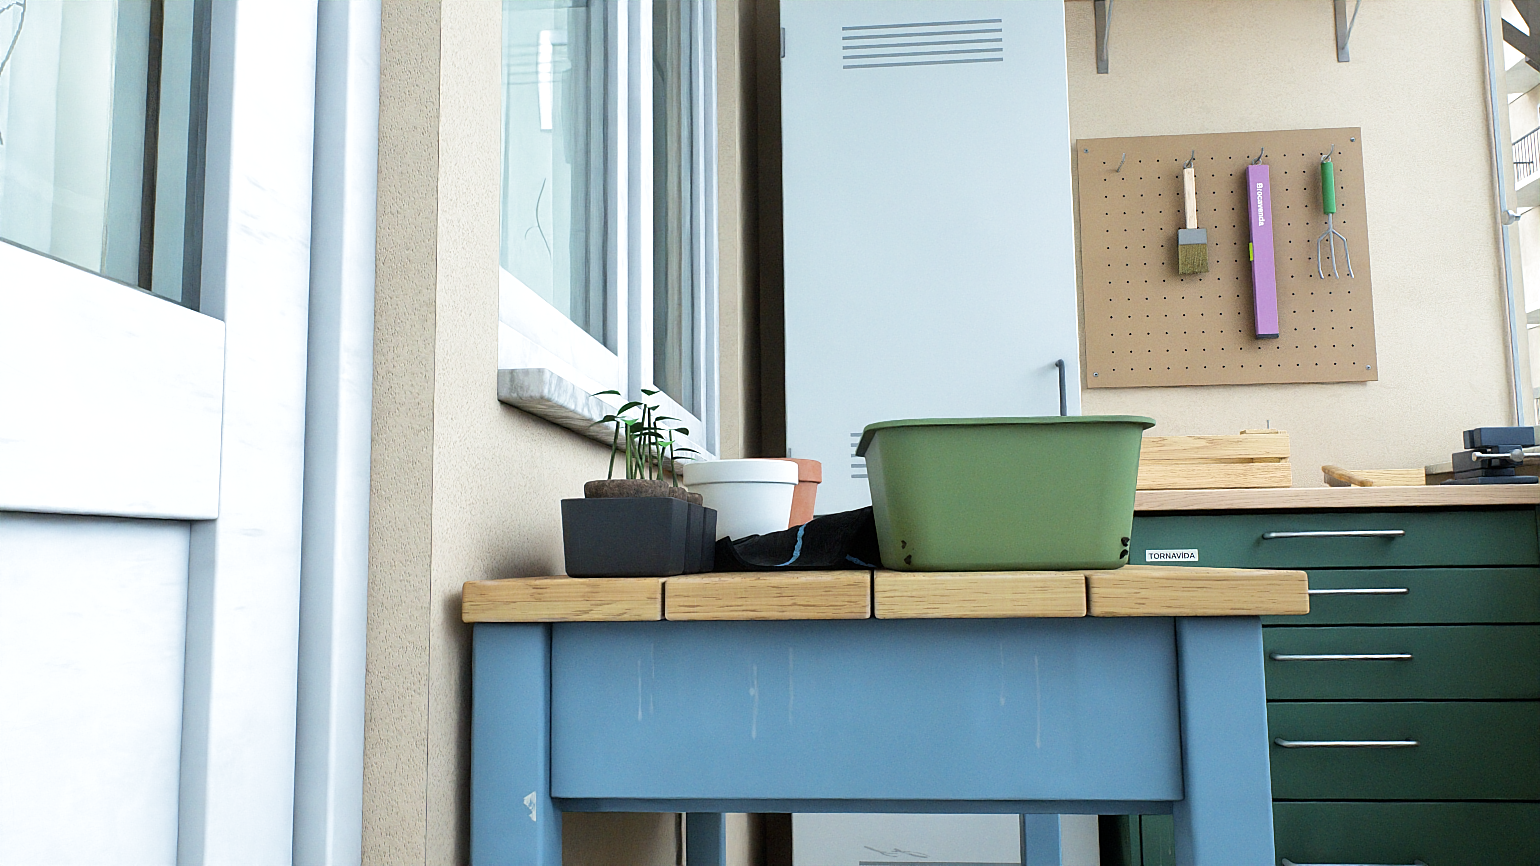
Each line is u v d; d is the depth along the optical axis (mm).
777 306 2648
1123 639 657
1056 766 653
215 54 558
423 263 667
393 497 654
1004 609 633
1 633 417
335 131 638
